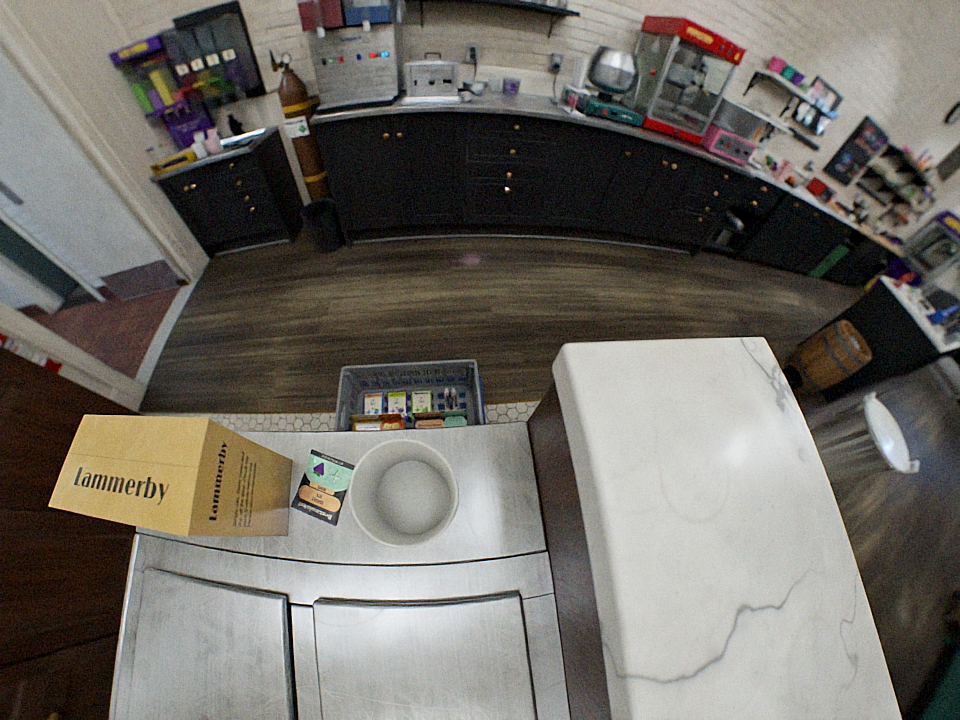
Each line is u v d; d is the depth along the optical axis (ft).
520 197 5.425
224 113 3.738
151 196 3.494
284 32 2.899
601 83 3.736
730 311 6.118
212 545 0.752
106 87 1.966
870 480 3.803
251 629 0.602
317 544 0.844
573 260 6.263
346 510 0.925
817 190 5.497
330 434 1.065
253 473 0.724
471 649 0.684
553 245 6.480
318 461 0.988
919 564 2.595
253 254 5.761
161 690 0.398
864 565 2.810
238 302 4.968
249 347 4.456
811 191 5.708
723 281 6.771
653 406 0.663
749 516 0.517
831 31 2.416
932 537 2.868
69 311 4.376
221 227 4.967
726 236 7.020
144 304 4.750
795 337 6.053
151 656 0.446
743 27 2.927
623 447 0.604
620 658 0.385
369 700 0.550
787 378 4.452
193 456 0.511
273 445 1.006
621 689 0.356
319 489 0.936
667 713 0.297
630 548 0.489
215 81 2.934
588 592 0.587
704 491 0.553
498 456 1.089
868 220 6.668
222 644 0.546
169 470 0.479
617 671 0.384
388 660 0.636
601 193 5.390
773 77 3.362
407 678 0.609
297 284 5.302
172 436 0.523
